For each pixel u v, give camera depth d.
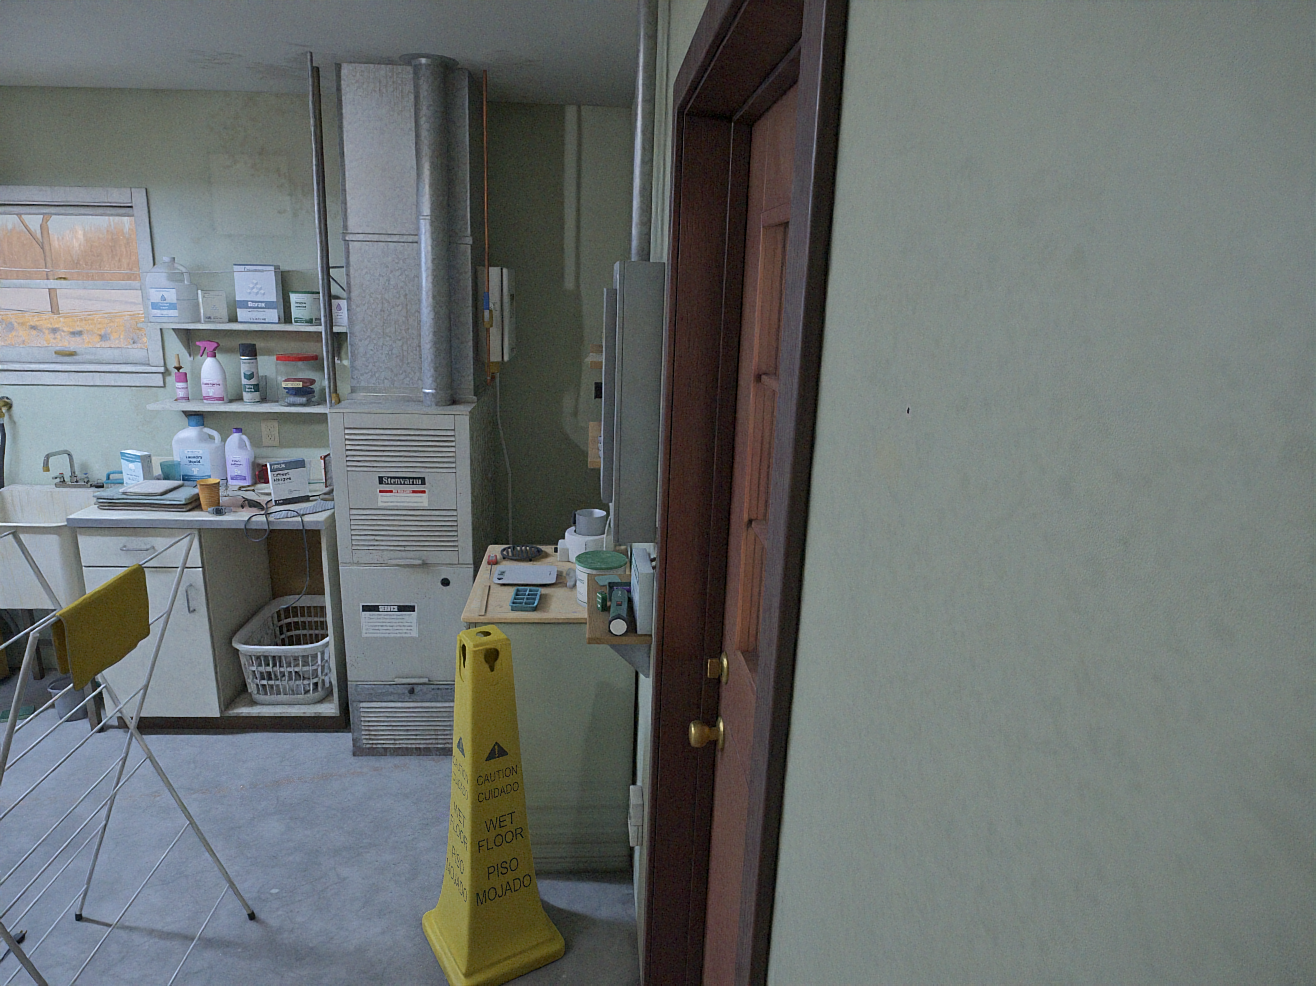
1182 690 0.203
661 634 1.587
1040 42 0.270
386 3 2.056
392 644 2.955
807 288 0.519
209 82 2.949
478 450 3.005
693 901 1.737
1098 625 0.238
